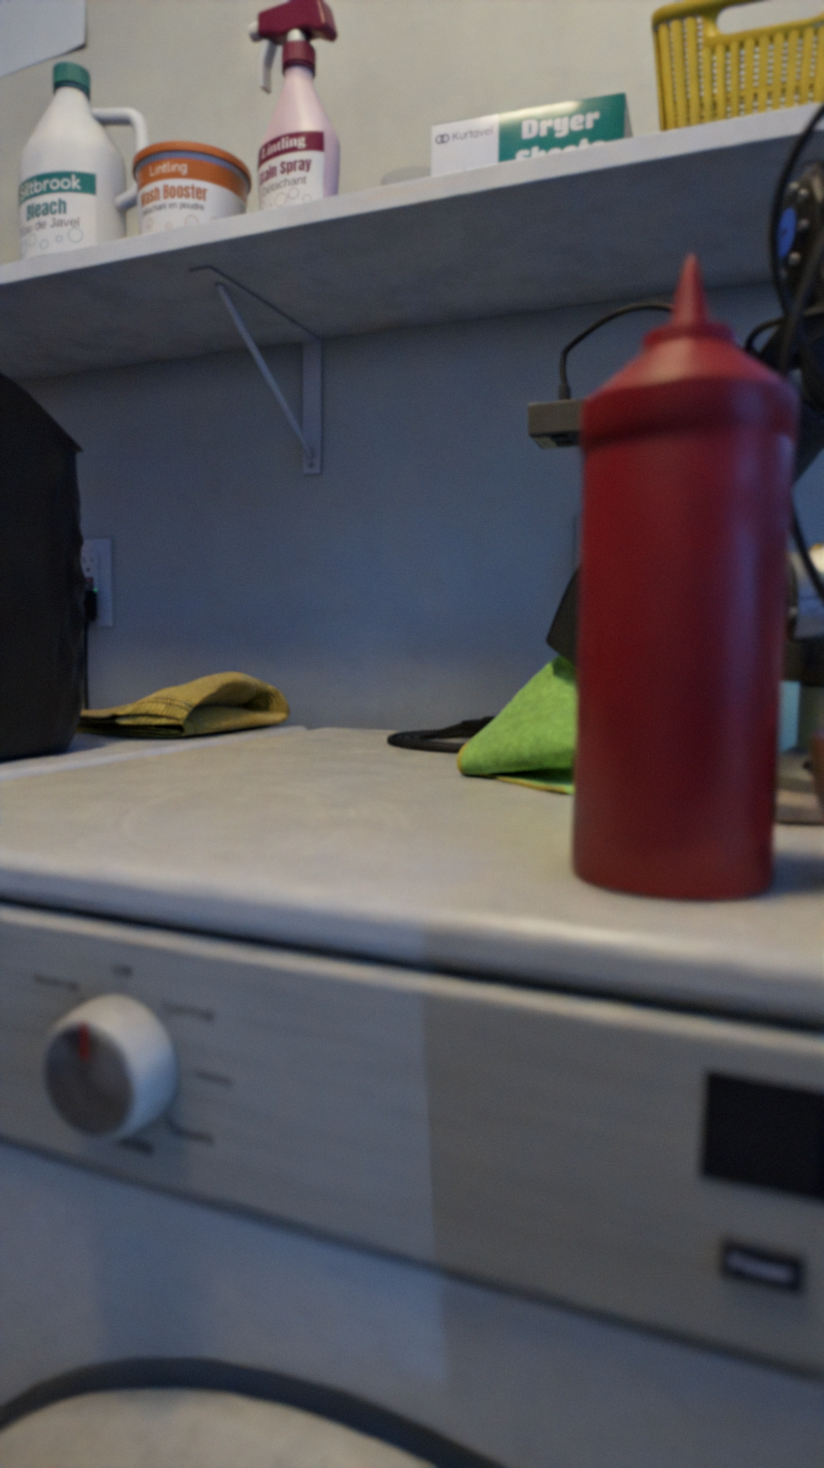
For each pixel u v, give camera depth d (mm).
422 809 510
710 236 762
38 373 1175
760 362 587
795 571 497
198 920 353
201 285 882
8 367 1150
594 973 293
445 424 989
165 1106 359
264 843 417
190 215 878
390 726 1045
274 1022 340
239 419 1087
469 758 635
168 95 1087
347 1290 343
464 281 866
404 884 348
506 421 963
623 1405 304
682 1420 297
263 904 341
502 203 711
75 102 978
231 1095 351
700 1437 295
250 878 354
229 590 1113
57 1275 402
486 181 690
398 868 373
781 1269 275
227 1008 348
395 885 346
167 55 1083
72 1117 354
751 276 842
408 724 1036
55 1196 398
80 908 379
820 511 855
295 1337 354
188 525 1128
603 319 625
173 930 364
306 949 344
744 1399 288
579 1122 298
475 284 872
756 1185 277
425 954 317
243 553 1101
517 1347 318
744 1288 281
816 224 514
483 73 940
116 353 1092
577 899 330
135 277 863
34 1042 389
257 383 1074
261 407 1074
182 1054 359
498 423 966
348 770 667
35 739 709
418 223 747
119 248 824
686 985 282
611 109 752
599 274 844
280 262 827
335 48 1000
